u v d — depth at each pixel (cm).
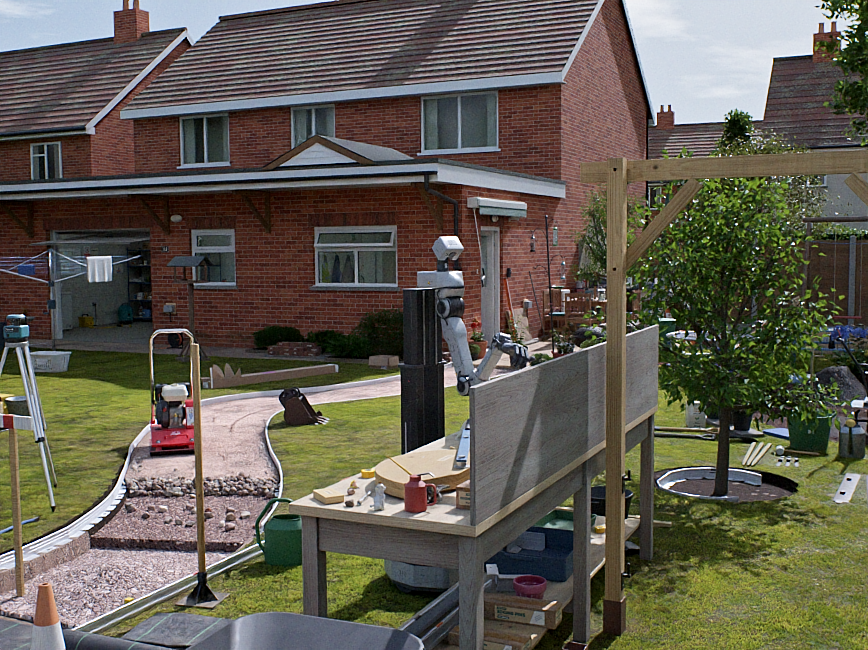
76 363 1522.3
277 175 1553.7
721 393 662.8
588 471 427.9
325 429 946.8
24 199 1864.4
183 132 2392.5
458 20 2284.3
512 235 1741.7
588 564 431.8
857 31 2065.7
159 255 1803.0
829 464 772.2
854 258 1871.8
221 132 2438.8
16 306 1969.1
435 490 327.9
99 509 673.0
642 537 544.5
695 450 830.7
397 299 1599.8
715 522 617.4
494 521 324.9
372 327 1572.7
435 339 513.0
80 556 620.7
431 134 2119.5
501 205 1632.9
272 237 1694.2
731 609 469.0
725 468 715.5
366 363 1483.9
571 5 2170.3
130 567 562.6
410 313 502.7
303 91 2201.1
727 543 573.4
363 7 2517.4
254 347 1727.9
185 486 752.9
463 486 331.1
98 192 1714.6
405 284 1591.5
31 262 1942.2
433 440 515.4
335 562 544.5
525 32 2125.7
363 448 854.1
